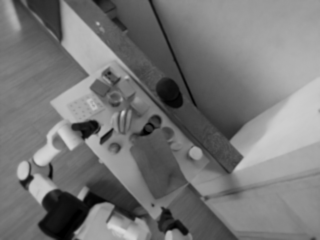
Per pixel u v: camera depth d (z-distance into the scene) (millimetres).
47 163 1163
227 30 2491
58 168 2280
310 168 1247
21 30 2658
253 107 2868
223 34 2553
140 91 1909
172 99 1845
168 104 1849
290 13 1989
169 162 1514
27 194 2150
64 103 1737
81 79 2630
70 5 1953
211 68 2961
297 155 1255
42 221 975
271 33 2196
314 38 1977
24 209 2107
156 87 1855
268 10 2095
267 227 1865
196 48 2935
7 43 2572
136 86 1916
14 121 2328
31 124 2355
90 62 2369
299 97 2068
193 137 1867
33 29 2696
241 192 1817
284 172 1398
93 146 1683
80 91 1794
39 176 1125
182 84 3548
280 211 1623
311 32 1966
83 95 1790
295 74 2270
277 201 1573
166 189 1455
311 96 1811
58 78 2574
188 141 1862
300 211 1473
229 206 2098
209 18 2555
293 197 1441
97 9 2000
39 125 2369
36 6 2411
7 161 2200
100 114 1771
